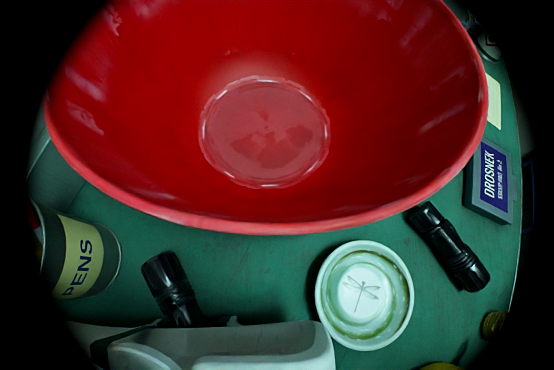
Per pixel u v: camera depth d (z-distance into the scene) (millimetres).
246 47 260
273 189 230
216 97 264
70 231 143
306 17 236
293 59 270
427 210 221
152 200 85
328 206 149
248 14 235
